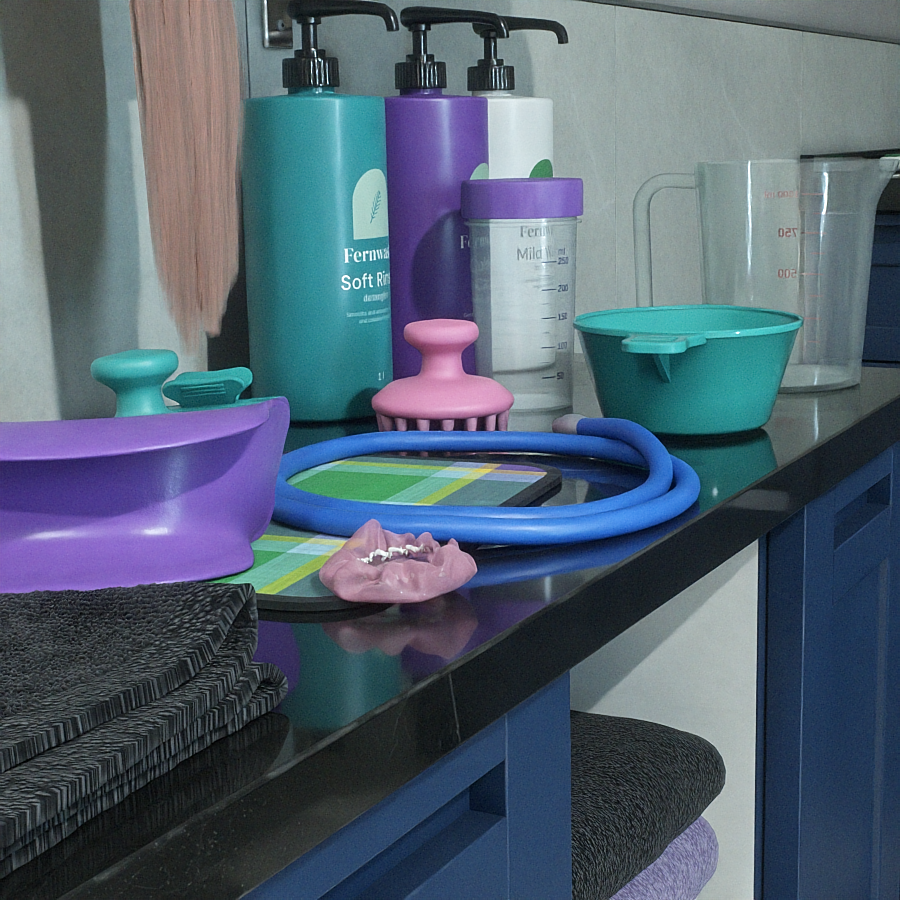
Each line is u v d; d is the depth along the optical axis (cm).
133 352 79.0
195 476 65.1
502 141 114.7
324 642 56.4
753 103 194.3
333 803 47.8
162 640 48.3
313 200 96.1
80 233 94.0
